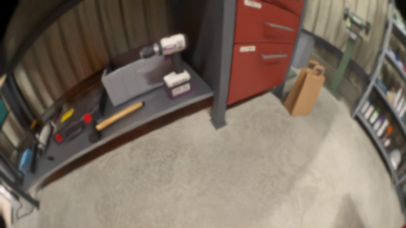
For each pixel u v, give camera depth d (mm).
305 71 596
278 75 720
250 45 466
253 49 487
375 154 460
